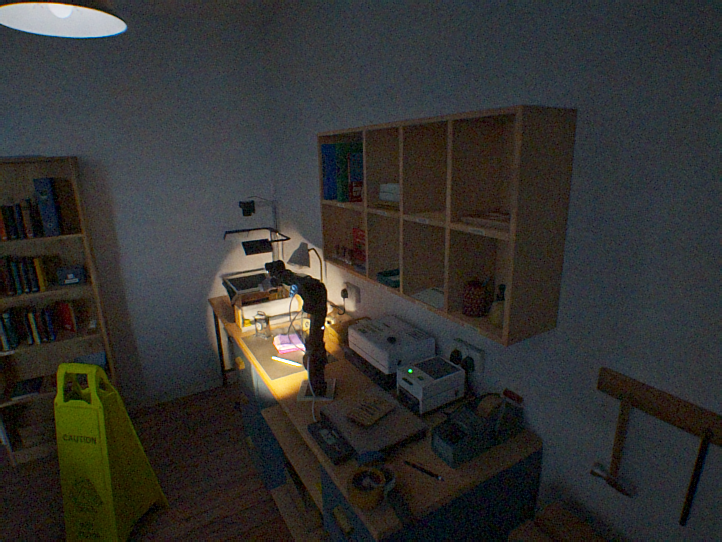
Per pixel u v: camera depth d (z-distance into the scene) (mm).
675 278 908
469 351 1502
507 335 1088
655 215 926
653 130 900
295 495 2000
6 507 2115
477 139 1203
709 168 819
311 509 1872
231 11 2586
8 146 2325
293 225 2960
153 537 1957
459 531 1160
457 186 1201
